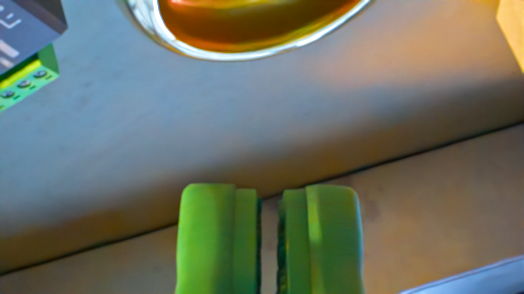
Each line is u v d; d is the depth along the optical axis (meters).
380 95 0.404
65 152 0.379
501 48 0.402
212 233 0.172
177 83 0.366
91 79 0.352
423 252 0.418
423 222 0.424
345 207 0.179
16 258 0.423
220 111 0.385
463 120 0.434
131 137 0.382
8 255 0.419
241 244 0.171
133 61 0.351
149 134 0.384
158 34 0.293
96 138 0.377
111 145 0.383
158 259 0.424
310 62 0.377
